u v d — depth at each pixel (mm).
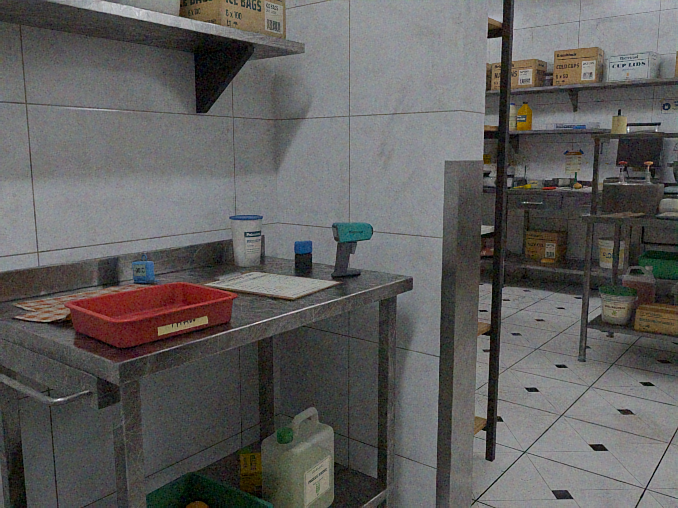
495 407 2369
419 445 1882
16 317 1258
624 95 5272
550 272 5865
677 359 3602
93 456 1662
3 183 1411
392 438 1767
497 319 2307
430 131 1725
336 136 1934
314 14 1929
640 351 3750
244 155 1990
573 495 2160
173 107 1757
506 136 2206
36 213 1477
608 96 5353
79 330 1146
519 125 5552
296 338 2154
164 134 1742
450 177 1702
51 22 1379
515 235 6037
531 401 2988
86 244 1586
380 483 1785
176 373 1857
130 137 1657
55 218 1515
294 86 2016
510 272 6117
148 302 1295
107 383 1055
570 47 5499
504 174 2224
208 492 1613
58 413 1570
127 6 1331
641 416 2815
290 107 2039
